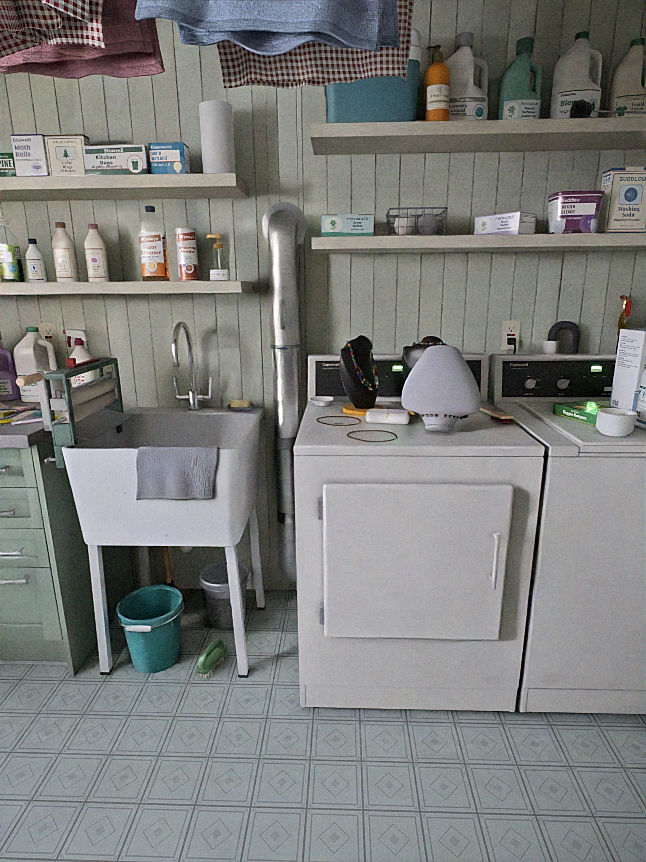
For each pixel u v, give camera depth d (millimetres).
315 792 1447
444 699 1673
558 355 1962
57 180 1756
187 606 2300
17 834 1342
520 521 1491
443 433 1563
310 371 2013
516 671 1626
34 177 1756
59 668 1930
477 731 1641
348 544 1492
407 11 1045
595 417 1570
